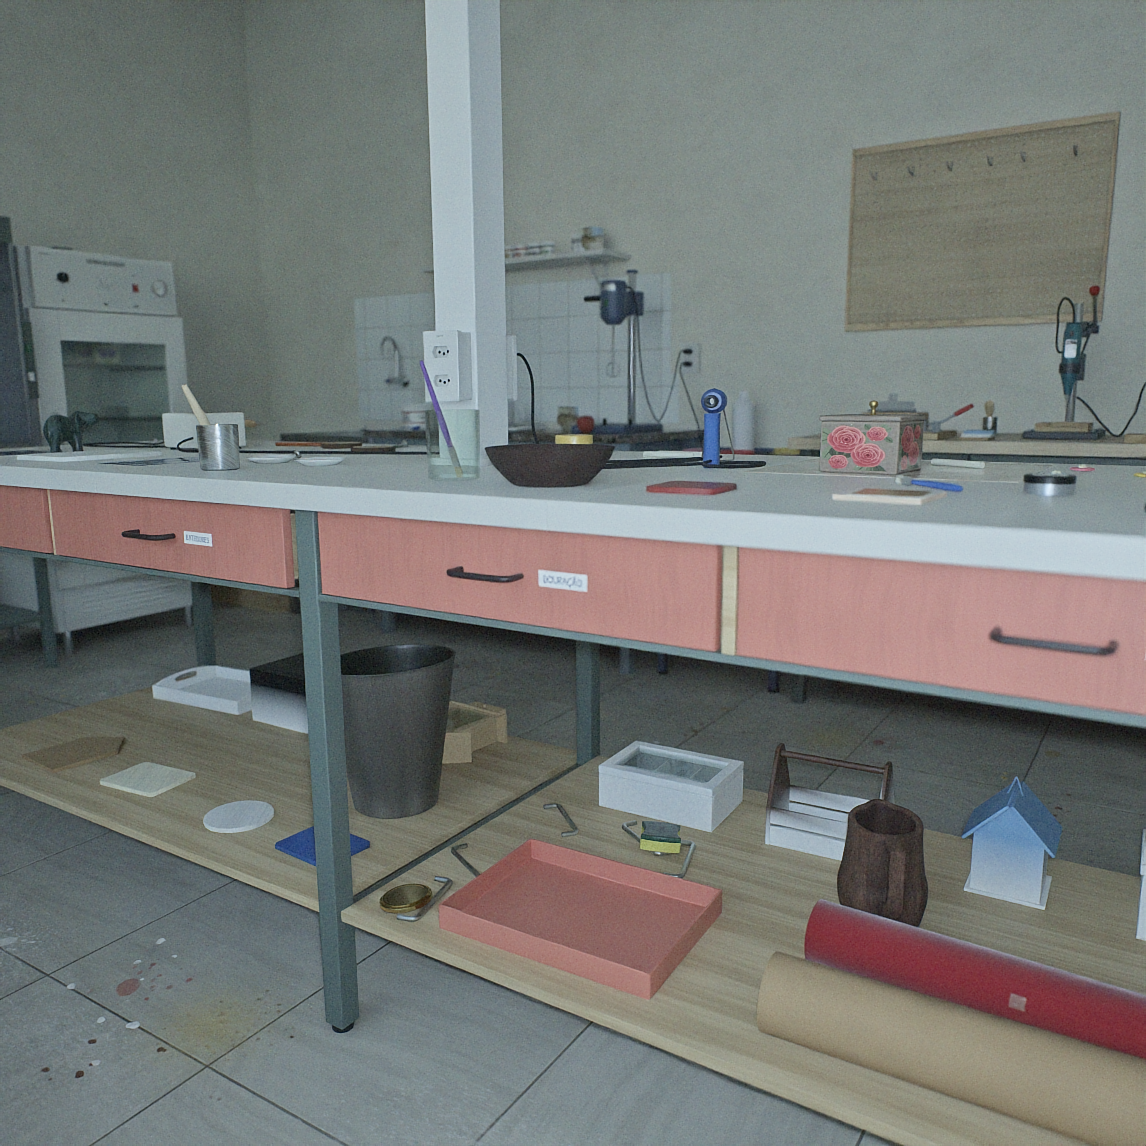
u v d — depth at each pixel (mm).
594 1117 1385
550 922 1485
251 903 1978
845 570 982
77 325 3756
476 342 1645
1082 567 836
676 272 3853
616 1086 1447
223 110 4851
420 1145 1336
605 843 1753
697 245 3788
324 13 4619
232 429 1615
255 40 4890
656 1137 1347
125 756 2196
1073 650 847
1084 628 872
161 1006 1645
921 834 1411
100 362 4136
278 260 5049
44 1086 1457
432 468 1629
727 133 3652
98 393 4375
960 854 1701
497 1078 1466
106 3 4302
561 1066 1491
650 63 3774
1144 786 2525
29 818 2386
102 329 3843
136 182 4499
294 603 4585
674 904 1534
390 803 1850
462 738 2133
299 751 2219
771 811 1731
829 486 1265
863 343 3504
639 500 1117
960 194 3236
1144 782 2551
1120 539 817
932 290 3331
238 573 1506
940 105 3244
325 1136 1354
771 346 3691
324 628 1445
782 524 977
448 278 1652
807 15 3429
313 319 4979
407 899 1534
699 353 3840
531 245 4005
